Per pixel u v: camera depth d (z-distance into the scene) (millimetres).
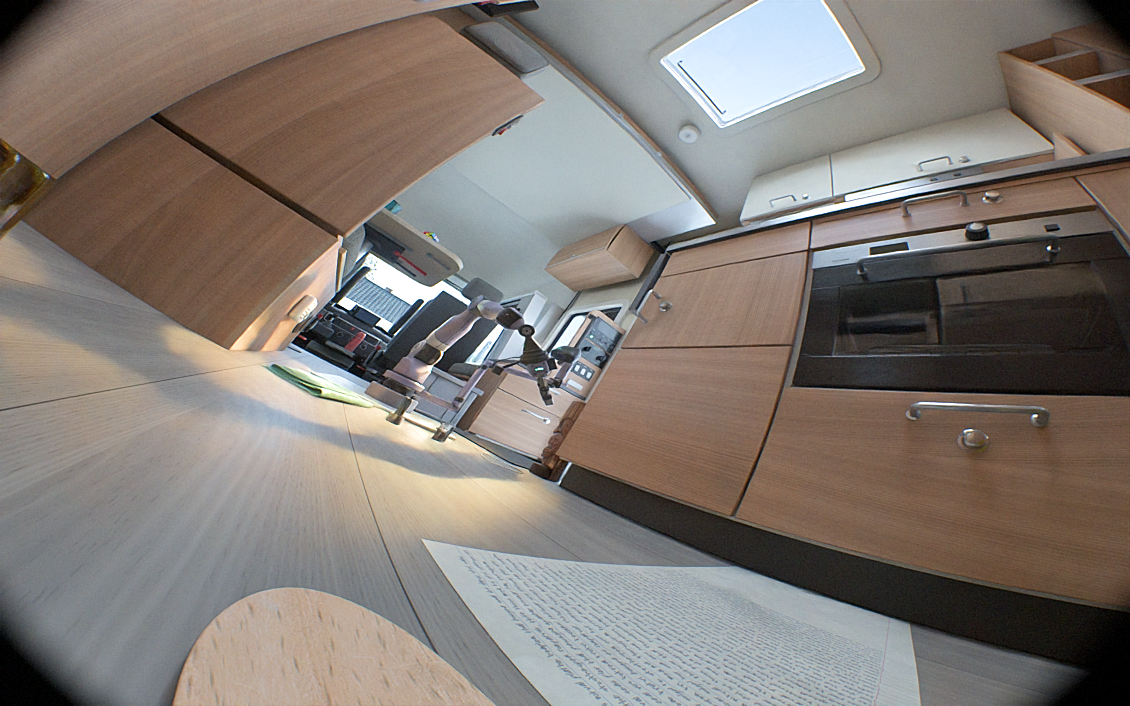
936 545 215
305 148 441
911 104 828
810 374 465
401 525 155
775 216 1250
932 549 215
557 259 2430
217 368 265
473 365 1835
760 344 572
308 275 497
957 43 536
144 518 56
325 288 737
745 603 195
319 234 466
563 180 1915
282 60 390
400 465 293
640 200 1843
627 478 560
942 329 425
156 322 270
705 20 873
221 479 102
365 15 415
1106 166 213
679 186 1639
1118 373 159
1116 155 193
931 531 227
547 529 274
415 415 915
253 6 234
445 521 192
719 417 528
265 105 391
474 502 275
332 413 381
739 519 399
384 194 525
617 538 336
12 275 101
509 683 60
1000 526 182
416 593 95
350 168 489
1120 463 126
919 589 215
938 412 300
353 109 480
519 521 268
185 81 275
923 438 296
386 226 1284
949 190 441
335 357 2434
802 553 332
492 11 717
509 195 2235
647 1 875
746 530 405
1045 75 343
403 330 1987
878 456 322
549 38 1169
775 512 362
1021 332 333
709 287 781
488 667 65
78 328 125
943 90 709
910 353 459
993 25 414
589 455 660
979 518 202
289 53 394
